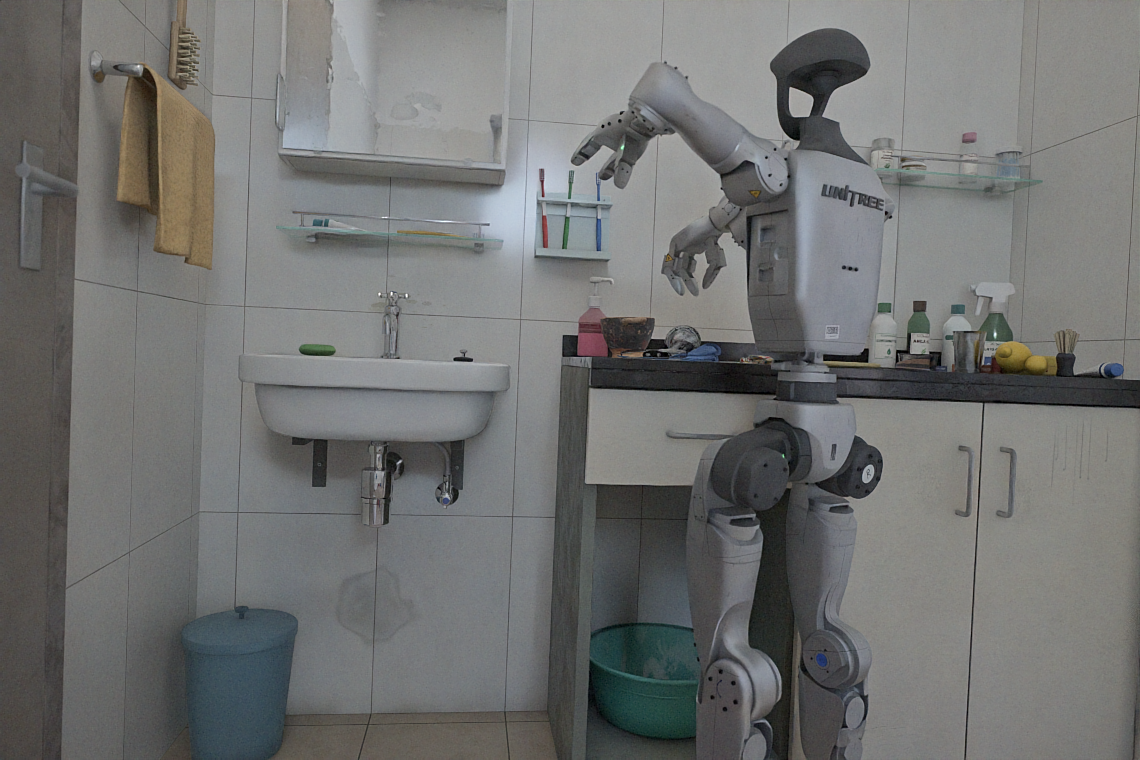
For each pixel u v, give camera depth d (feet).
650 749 4.753
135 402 4.412
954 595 4.759
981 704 4.801
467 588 5.803
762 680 3.572
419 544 5.750
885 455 4.679
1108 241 5.325
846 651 3.975
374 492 4.879
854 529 4.155
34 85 3.212
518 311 5.797
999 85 6.234
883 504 4.685
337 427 4.478
